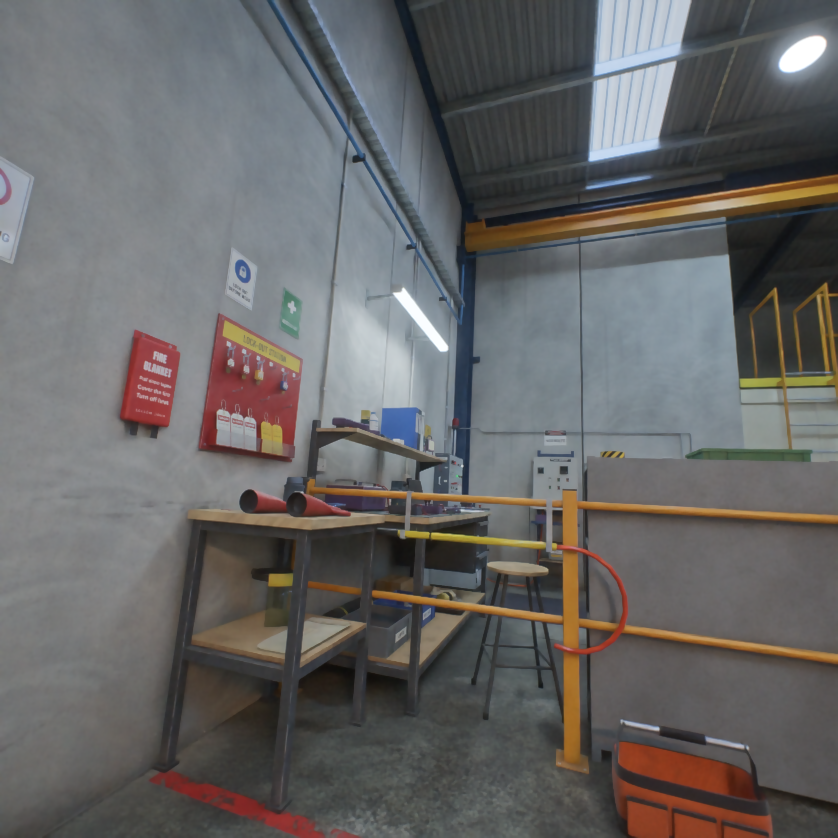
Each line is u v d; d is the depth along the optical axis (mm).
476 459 5744
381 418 3445
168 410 1548
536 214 6121
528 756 1705
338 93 2810
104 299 1371
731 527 1694
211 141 1792
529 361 5761
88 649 1317
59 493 1245
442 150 5220
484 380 5916
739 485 1711
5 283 1128
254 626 1801
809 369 7964
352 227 2983
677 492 1776
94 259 1342
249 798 1389
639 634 1684
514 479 5533
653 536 1775
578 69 4418
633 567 1777
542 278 5921
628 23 4025
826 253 6970
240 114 1955
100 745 1349
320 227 2590
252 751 1637
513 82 4614
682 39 4102
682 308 5265
